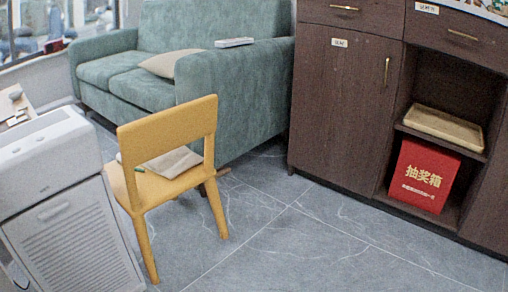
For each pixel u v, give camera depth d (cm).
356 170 108.2
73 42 167.7
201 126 74.9
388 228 102.7
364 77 92.9
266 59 113.2
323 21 94.5
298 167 126.9
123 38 195.1
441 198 91.6
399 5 74.6
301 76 109.4
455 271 78.6
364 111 97.6
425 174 93.5
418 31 74.0
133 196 67.7
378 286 79.5
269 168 140.1
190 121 71.2
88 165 53.6
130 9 206.2
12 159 39.9
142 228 73.0
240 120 113.4
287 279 84.9
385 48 83.9
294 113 118.1
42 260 48.1
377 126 96.2
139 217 71.7
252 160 146.2
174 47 177.1
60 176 48.8
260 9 131.6
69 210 52.2
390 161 113.2
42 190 46.0
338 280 83.4
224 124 107.3
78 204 53.7
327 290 80.3
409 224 103.6
